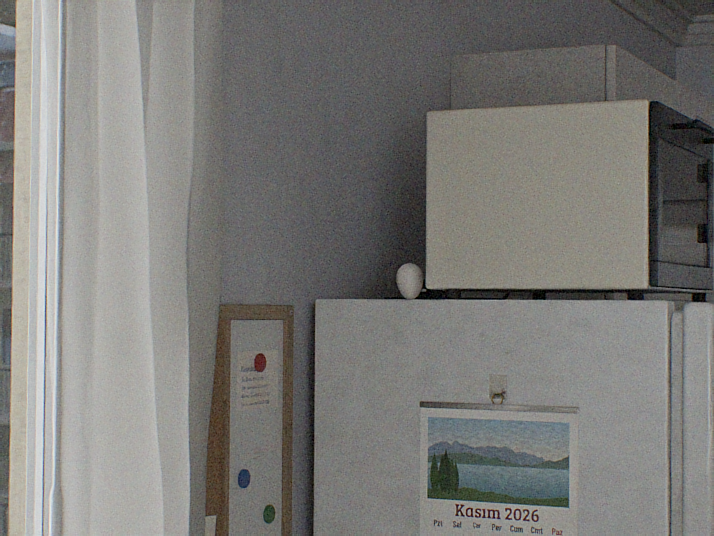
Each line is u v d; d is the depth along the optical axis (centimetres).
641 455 202.1
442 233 219.3
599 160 209.1
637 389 202.7
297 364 228.4
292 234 227.2
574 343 206.8
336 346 223.1
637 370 202.8
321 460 223.6
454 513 213.4
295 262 228.0
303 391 230.1
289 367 222.7
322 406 223.8
